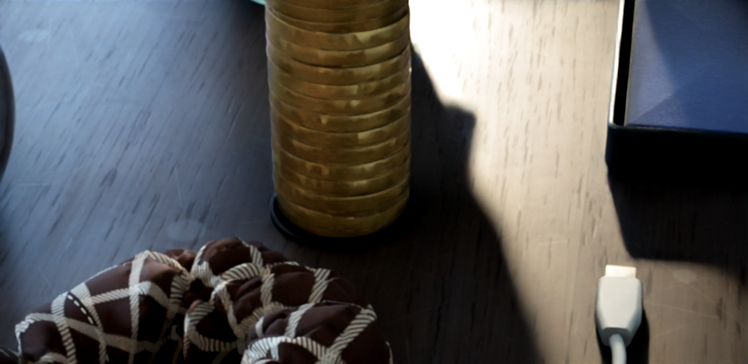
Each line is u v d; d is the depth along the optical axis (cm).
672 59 54.9
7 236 49.4
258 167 52.4
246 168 52.4
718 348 44.7
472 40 59.1
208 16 60.9
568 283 47.2
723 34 56.3
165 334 42.6
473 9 61.1
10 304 46.7
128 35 59.7
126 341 41.6
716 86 53.4
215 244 42.7
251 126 54.4
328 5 44.8
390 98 46.9
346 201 48.0
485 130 54.1
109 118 55.0
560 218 49.9
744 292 46.8
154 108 55.5
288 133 47.5
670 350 44.7
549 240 48.9
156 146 53.5
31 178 52.0
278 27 46.0
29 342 41.0
